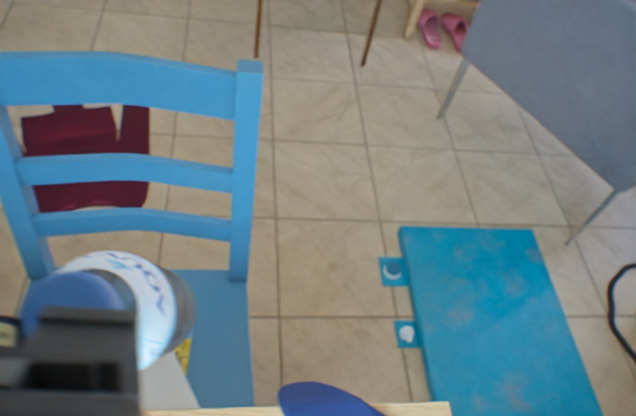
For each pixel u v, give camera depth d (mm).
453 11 2534
